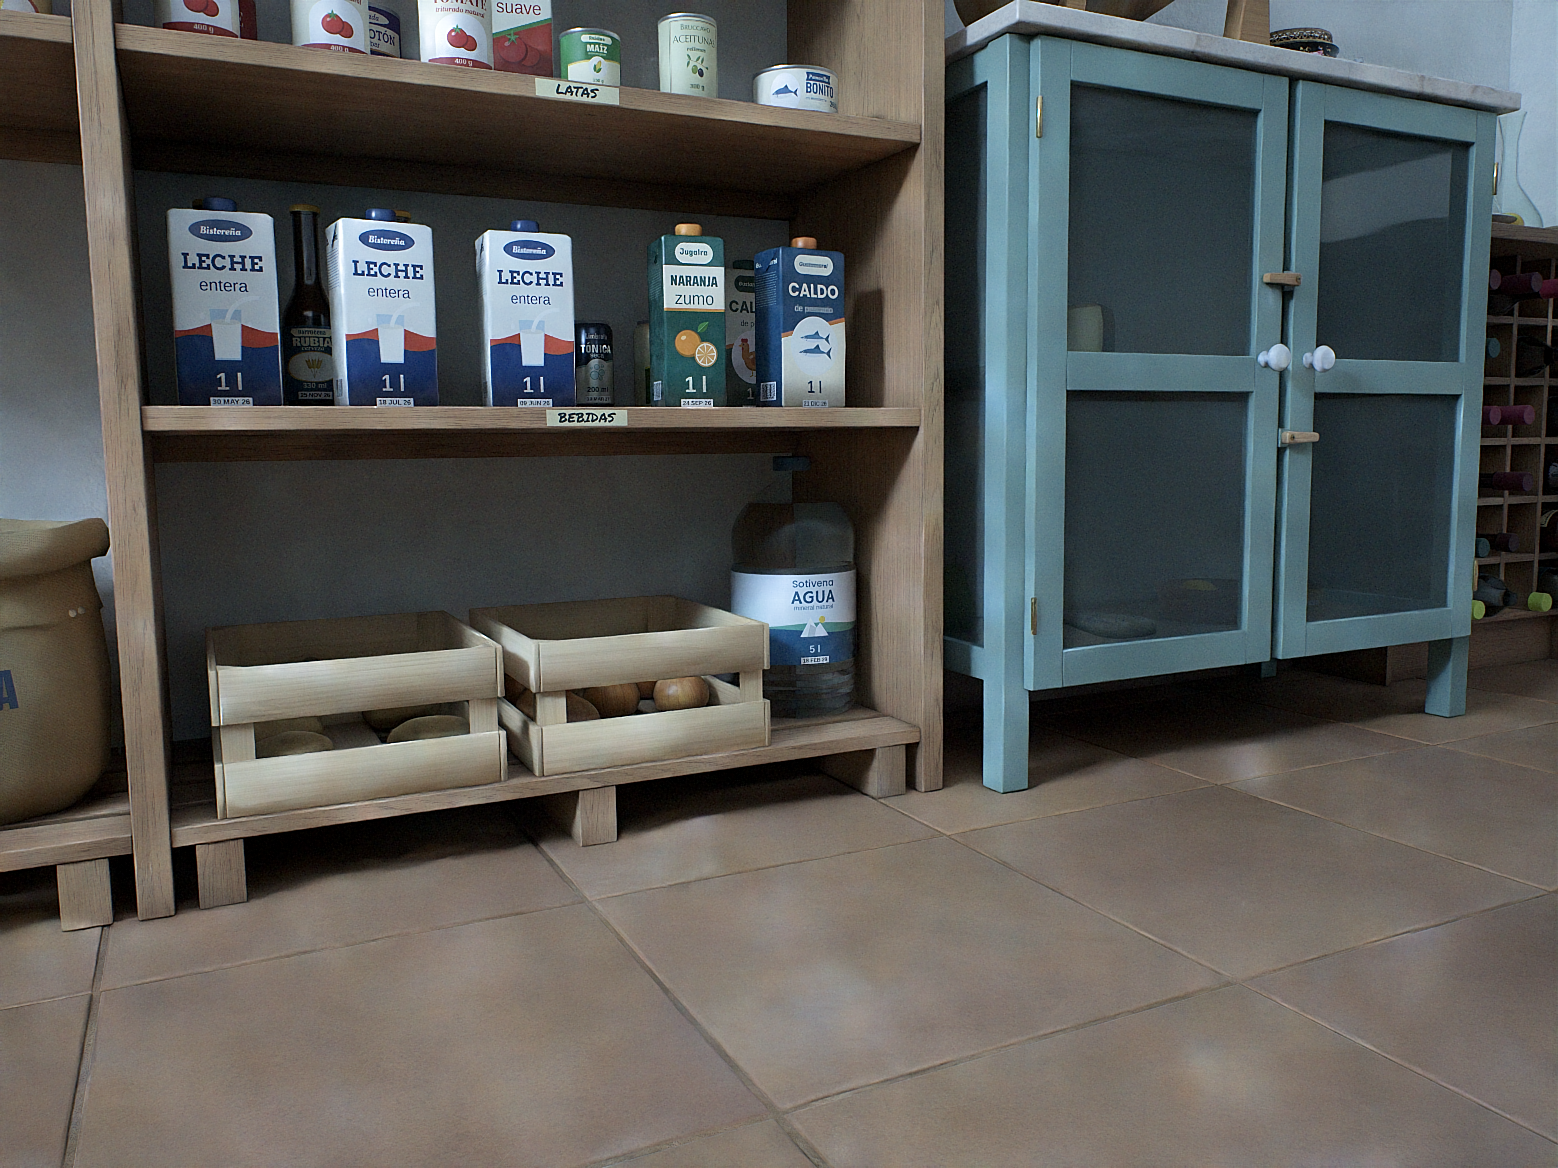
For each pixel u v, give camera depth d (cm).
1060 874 116.2
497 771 121.7
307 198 140.0
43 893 114.6
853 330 151.8
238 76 108.3
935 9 134.5
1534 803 136.6
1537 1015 86.7
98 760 115.2
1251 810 135.4
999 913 106.7
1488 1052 81.6
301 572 143.5
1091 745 165.2
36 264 128.8
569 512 157.3
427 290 119.5
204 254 110.5
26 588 108.1
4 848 103.3
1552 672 211.8
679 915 107.2
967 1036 84.7
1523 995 89.8
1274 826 129.7
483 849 125.5
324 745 116.6
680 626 156.8
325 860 122.7
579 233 154.5
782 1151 71.2
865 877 116.0
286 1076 80.5
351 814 114.9
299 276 130.0
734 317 151.4
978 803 139.3
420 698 117.6
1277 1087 77.5
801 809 137.9
